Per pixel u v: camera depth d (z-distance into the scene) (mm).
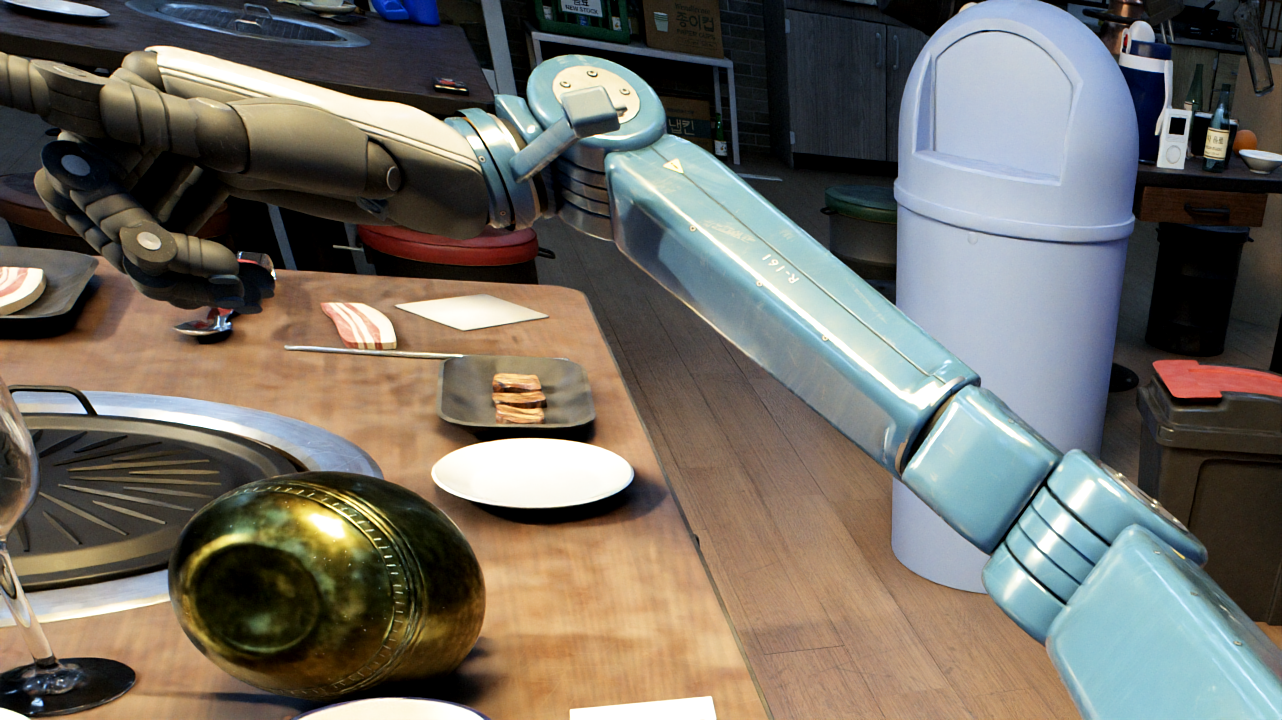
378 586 591
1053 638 611
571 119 650
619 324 3621
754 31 6300
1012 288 2090
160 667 669
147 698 645
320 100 649
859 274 3672
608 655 740
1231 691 455
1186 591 533
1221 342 4338
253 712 646
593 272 4058
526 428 983
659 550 871
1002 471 699
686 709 699
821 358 720
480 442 989
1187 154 3322
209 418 944
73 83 574
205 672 671
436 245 2479
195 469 866
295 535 577
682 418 3041
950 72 2034
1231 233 4068
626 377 3238
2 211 2251
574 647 742
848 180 6291
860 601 2334
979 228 2033
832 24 6020
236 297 654
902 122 2076
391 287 1296
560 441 973
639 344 3490
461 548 644
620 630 767
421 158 677
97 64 2104
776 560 2435
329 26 2756
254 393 1003
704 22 5845
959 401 707
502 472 932
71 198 612
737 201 740
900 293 2225
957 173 2007
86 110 581
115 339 1053
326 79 2235
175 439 922
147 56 614
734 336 758
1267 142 4523
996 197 2009
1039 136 2043
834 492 2779
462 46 2900
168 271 633
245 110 619
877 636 2224
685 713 696
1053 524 666
